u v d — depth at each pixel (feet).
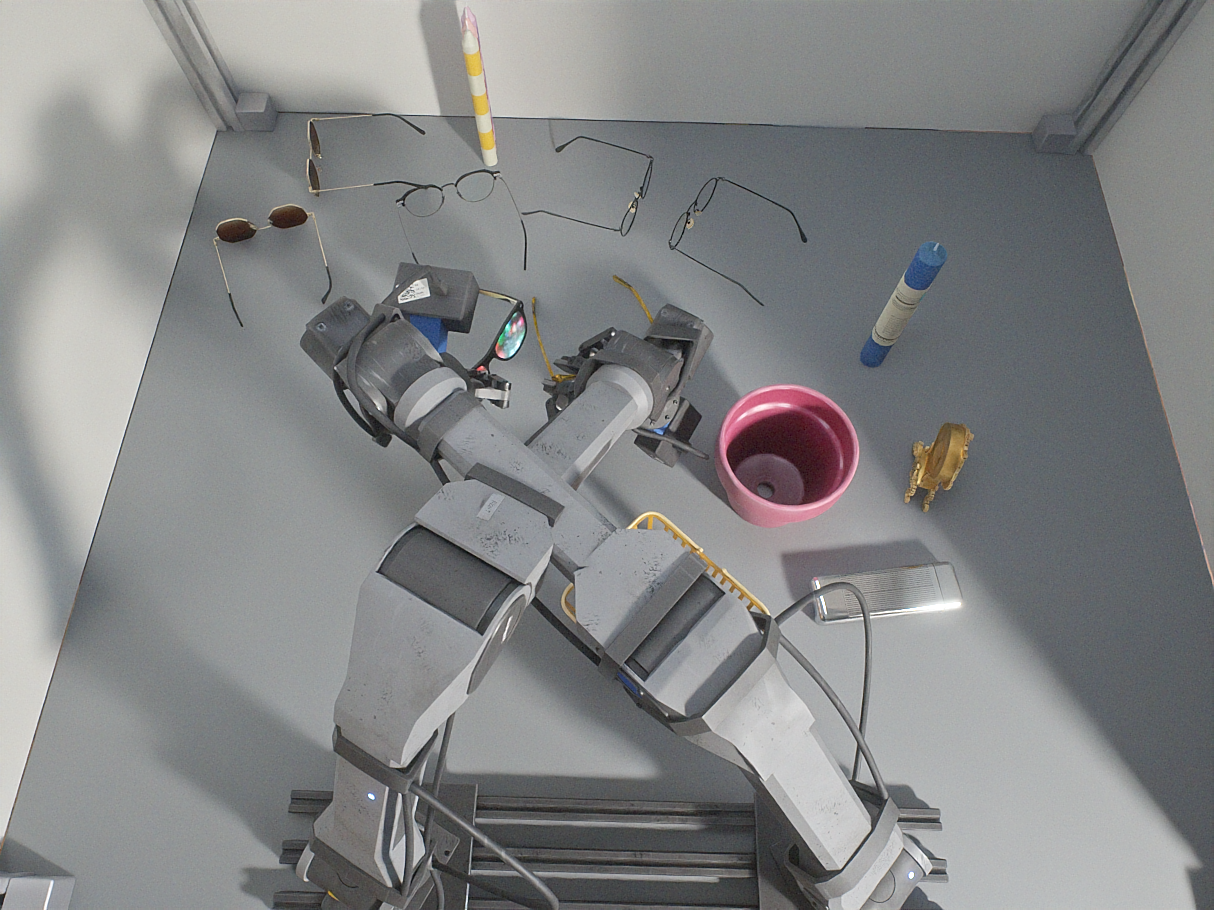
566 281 3.350
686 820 2.461
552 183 3.564
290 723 2.628
